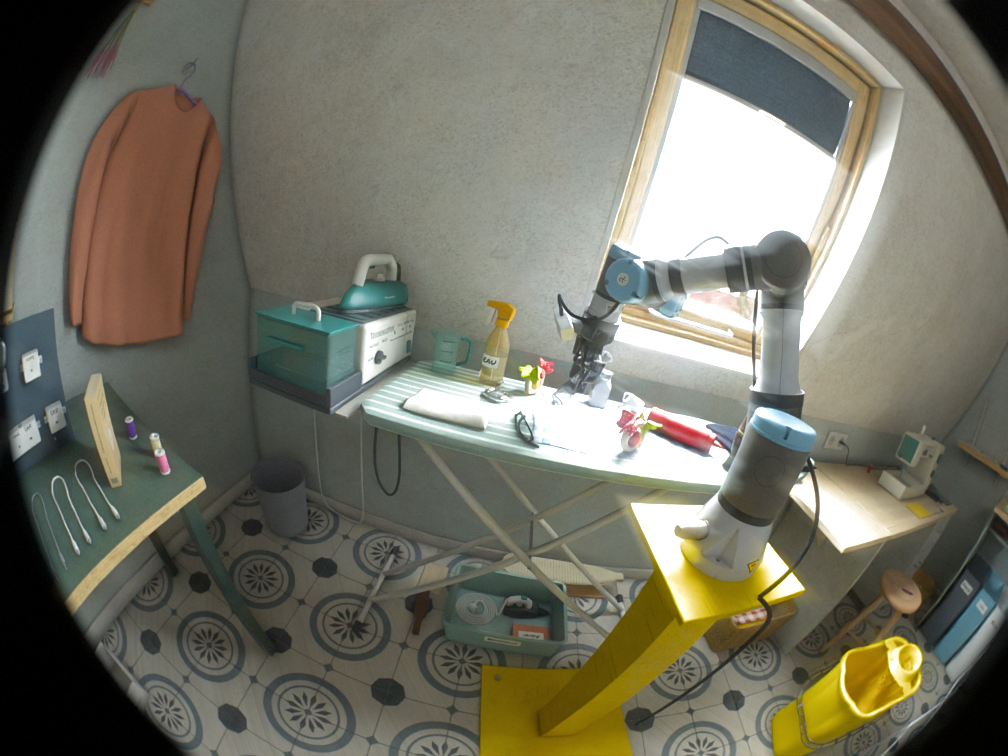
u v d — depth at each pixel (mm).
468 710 583
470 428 618
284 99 607
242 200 812
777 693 563
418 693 598
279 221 864
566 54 555
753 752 319
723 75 618
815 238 829
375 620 821
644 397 1103
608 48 534
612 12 472
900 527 590
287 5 392
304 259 949
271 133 672
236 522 910
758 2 412
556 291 936
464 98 639
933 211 495
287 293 1045
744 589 293
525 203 794
